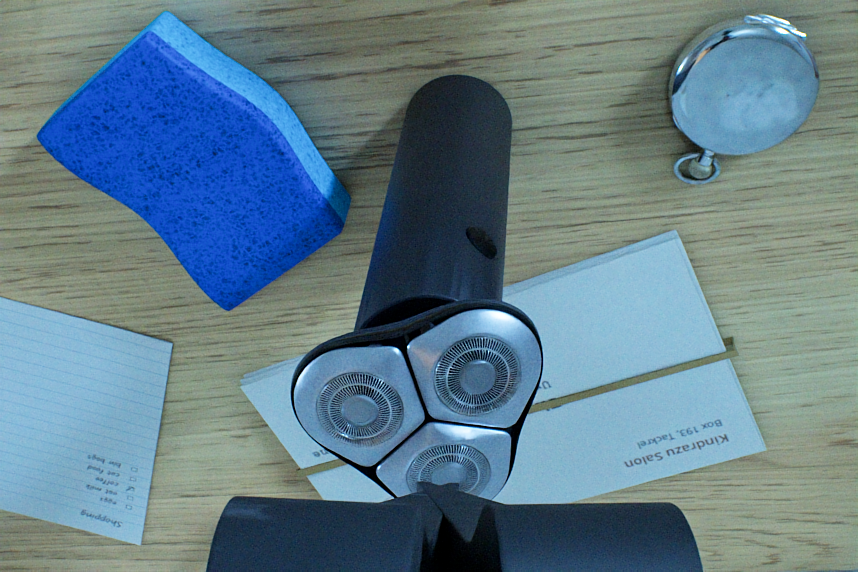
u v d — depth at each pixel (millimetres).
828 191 402
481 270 296
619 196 412
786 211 409
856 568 518
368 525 104
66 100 401
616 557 102
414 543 104
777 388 458
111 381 490
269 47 389
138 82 372
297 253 407
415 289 279
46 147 391
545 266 433
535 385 261
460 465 265
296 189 391
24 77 405
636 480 489
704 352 443
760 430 473
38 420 509
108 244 447
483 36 380
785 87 367
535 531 104
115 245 447
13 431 514
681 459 479
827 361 448
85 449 517
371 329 258
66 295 464
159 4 384
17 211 441
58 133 387
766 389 459
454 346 254
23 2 388
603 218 418
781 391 459
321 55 389
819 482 487
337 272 444
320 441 265
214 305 460
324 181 404
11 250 453
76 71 402
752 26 358
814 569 520
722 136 379
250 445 506
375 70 391
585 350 448
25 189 435
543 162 406
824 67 375
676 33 373
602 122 395
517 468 491
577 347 448
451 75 389
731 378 450
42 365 488
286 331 465
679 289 427
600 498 505
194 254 412
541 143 402
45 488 535
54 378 492
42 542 561
